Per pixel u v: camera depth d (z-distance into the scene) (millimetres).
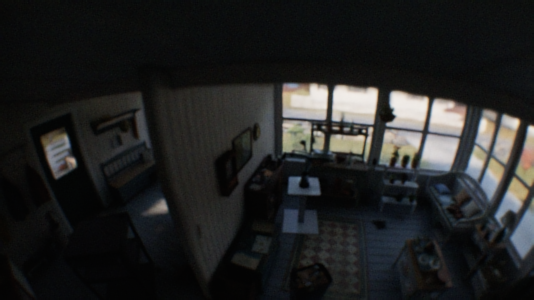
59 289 1499
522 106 498
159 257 2445
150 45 671
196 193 1570
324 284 1696
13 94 1046
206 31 582
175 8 414
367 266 2207
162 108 1131
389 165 3181
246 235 2327
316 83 917
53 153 2339
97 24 408
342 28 495
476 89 625
